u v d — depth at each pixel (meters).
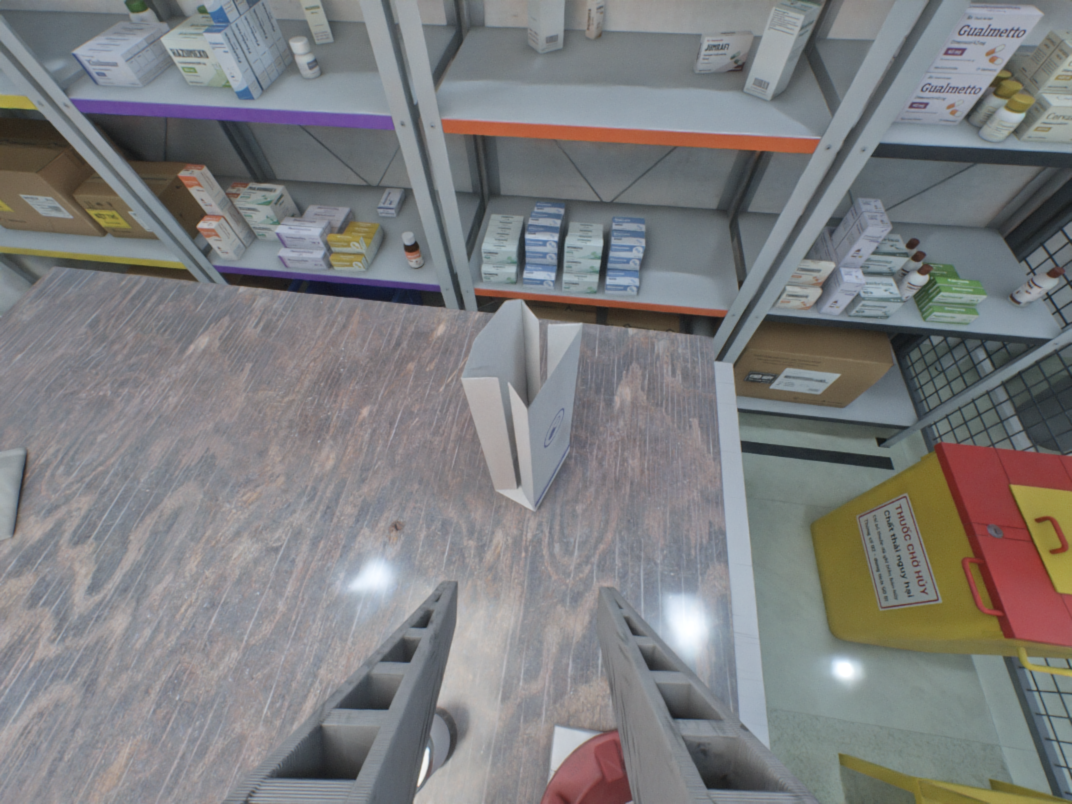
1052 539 0.810
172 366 0.720
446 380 0.696
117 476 0.619
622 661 0.080
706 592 0.527
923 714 1.146
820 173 0.765
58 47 0.960
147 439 0.649
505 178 1.312
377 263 1.189
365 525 0.577
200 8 0.873
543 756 0.449
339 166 1.354
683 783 0.050
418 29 0.663
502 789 0.436
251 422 0.662
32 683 0.490
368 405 0.674
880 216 0.925
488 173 1.291
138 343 0.747
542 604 0.523
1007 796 0.853
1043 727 1.046
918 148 0.710
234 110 0.813
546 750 0.451
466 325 0.756
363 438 0.644
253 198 1.148
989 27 0.623
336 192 1.363
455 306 1.207
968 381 1.685
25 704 0.480
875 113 0.676
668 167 1.216
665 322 1.483
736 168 1.179
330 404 0.676
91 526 0.582
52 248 1.245
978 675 1.189
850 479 1.487
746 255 1.181
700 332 1.631
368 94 0.823
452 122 0.777
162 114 0.839
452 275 1.129
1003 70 0.708
